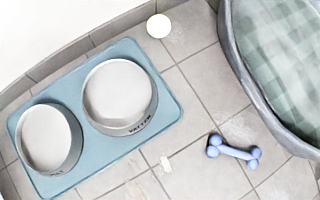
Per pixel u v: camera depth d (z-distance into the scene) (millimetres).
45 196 552
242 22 597
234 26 616
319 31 616
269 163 596
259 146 607
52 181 564
